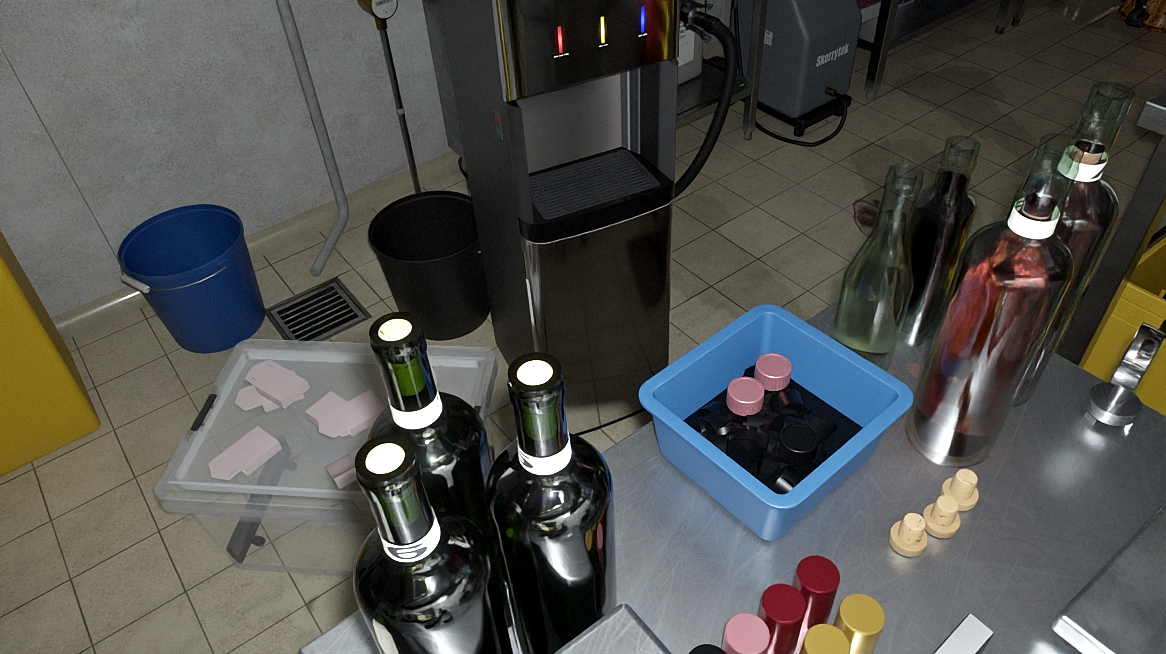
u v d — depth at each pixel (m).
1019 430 0.749
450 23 1.500
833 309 0.878
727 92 2.238
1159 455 0.722
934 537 0.675
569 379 1.760
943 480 0.715
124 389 2.087
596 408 1.854
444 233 2.226
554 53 1.272
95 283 2.253
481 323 2.183
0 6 1.805
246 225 2.434
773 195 2.547
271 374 1.622
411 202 2.151
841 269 2.276
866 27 2.909
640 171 1.583
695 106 2.572
